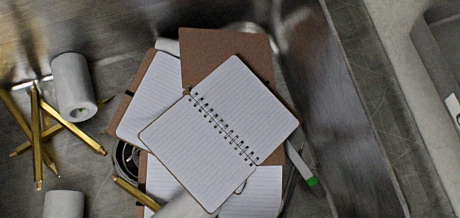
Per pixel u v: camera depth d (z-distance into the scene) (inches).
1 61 25.41
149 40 27.66
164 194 25.17
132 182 25.95
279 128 25.45
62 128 26.59
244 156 24.54
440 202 18.02
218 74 25.52
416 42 19.61
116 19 25.17
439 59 18.40
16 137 26.75
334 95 21.76
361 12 20.28
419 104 19.28
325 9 20.48
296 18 23.92
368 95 19.30
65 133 26.81
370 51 19.80
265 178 25.42
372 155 19.55
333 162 24.12
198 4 26.09
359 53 19.82
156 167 25.39
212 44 26.27
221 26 28.47
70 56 26.25
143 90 25.27
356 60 19.73
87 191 25.88
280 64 27.88
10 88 27.53
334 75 21.18
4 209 25.63
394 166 18.48
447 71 18.14
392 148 18.68
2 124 26.97
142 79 25.65
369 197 20.93
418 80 19.57
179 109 24.40
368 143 19.62
